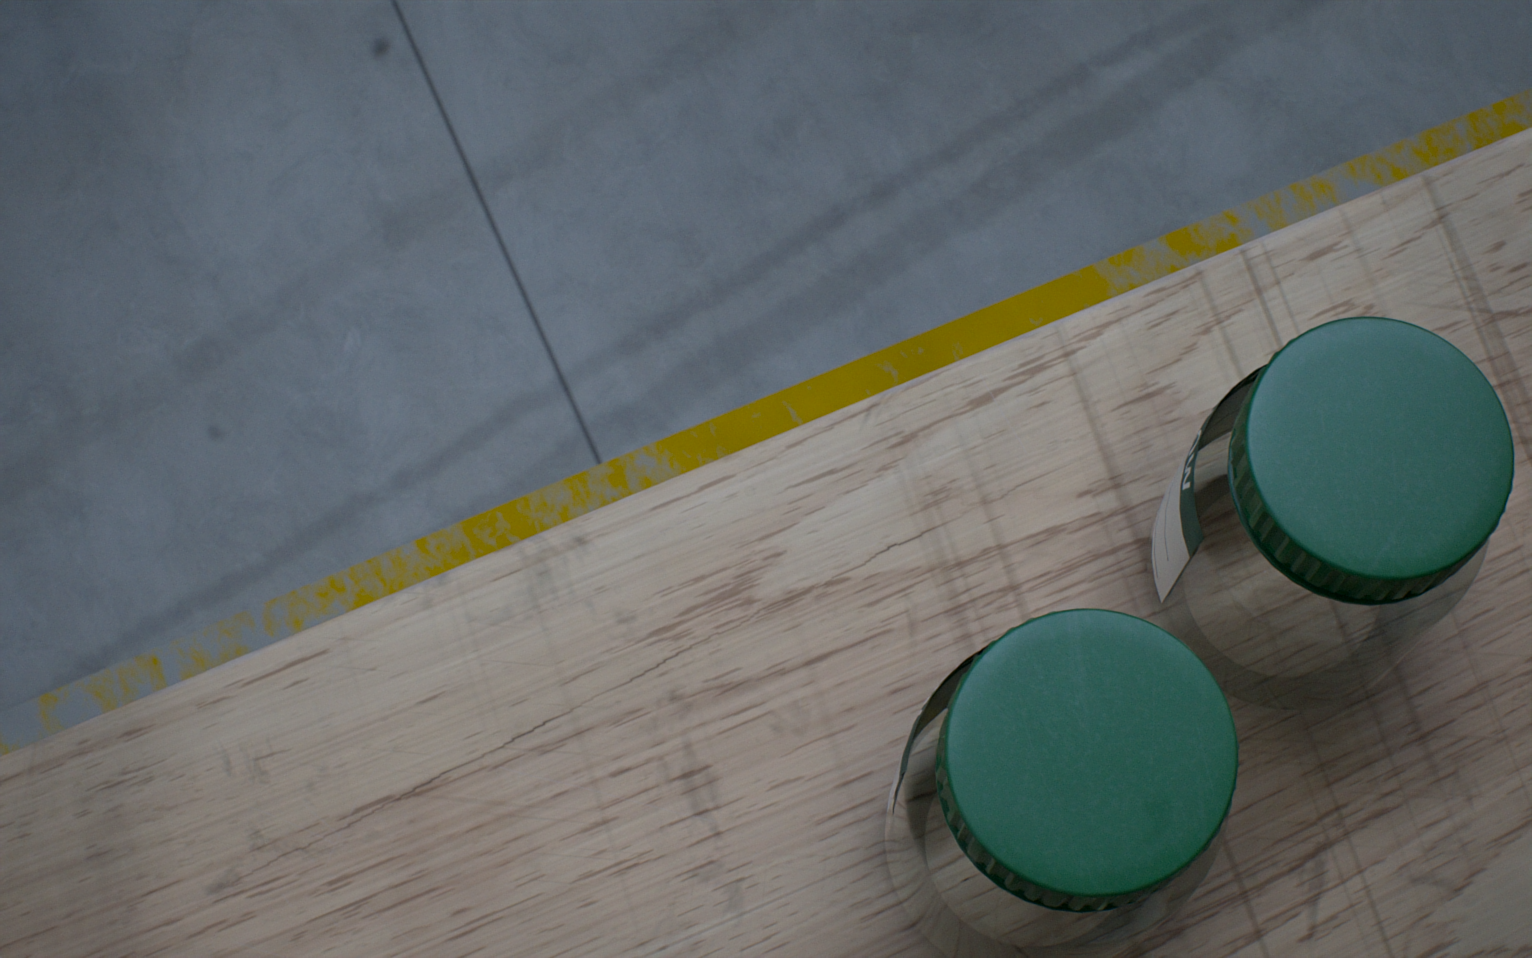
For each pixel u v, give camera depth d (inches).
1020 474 25.34
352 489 59.88
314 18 64.05
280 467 60.01
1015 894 20.67
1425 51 64.68
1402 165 63.51
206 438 60.20
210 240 61.91
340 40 63.85
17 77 63.32
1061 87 63.94
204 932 23.59
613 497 59.97
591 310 61.55
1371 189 63.25
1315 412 21.35
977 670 20.53
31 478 59.74
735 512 25.12
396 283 61.65
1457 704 24.67
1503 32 64.97
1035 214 62.73
